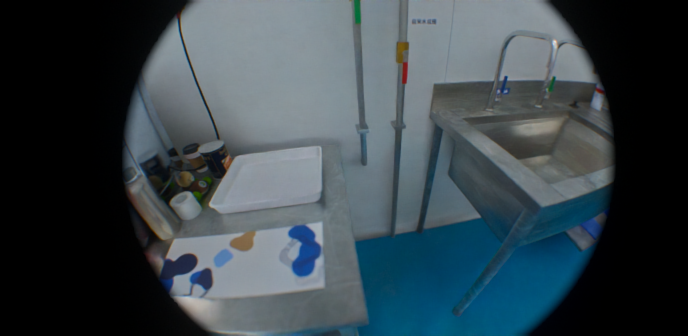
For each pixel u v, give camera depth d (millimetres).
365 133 849
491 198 683
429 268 1136
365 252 1238
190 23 556
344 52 712
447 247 1241
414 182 1150
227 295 373
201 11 545
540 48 814
